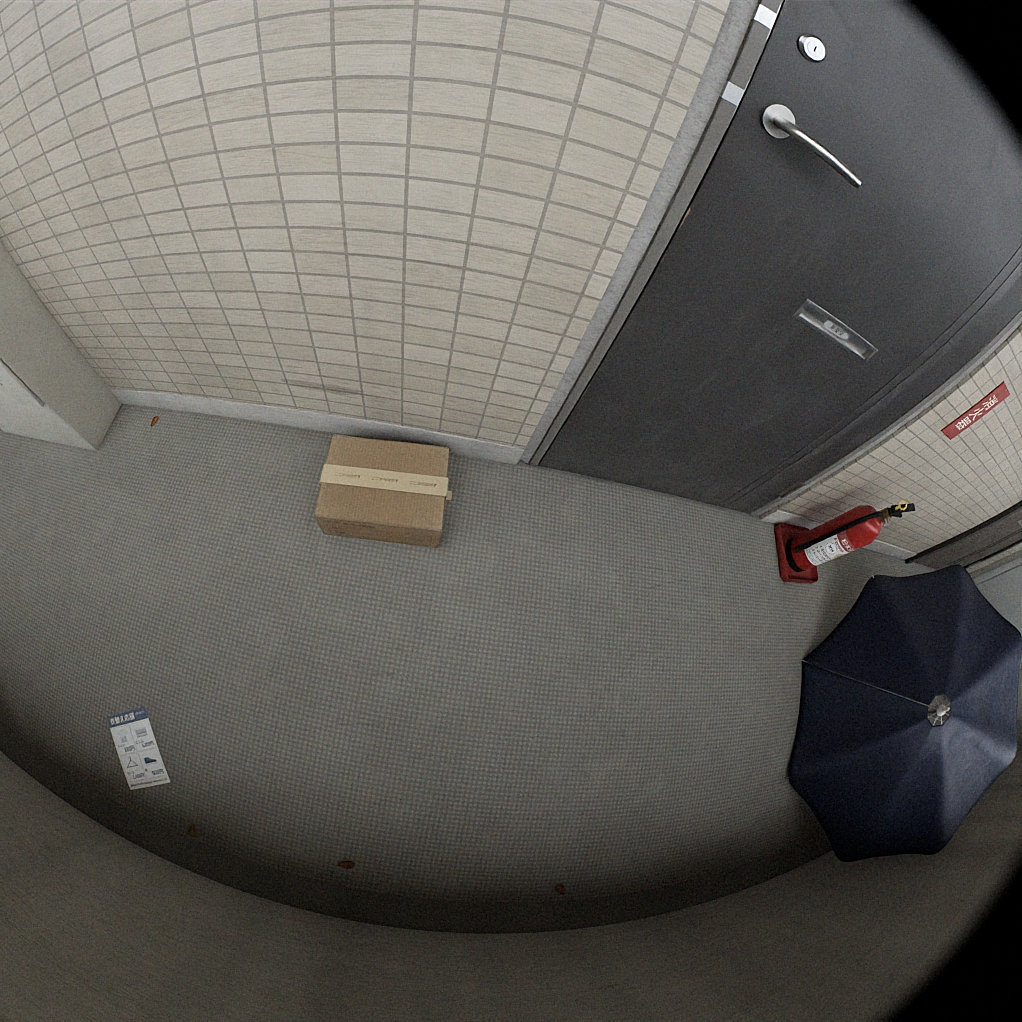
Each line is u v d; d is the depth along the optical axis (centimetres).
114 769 71.1
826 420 66.2
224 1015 22.0
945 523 79.2
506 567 102.5
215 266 62.0
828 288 40.2
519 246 53.3
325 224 53.6
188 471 105.8
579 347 71.6
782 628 100.0
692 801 79.1
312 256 59.7
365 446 97.3
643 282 53.9
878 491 80.5
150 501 101.2
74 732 72.5
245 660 88.0
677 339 62.4
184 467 106.1
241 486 105.4
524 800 79.9
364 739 83.7
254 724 82.3
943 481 62.3
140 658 84.4
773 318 50.5
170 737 77.7
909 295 31.1
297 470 108.5
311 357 85.2
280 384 96.1
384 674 90.1
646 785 81.5
